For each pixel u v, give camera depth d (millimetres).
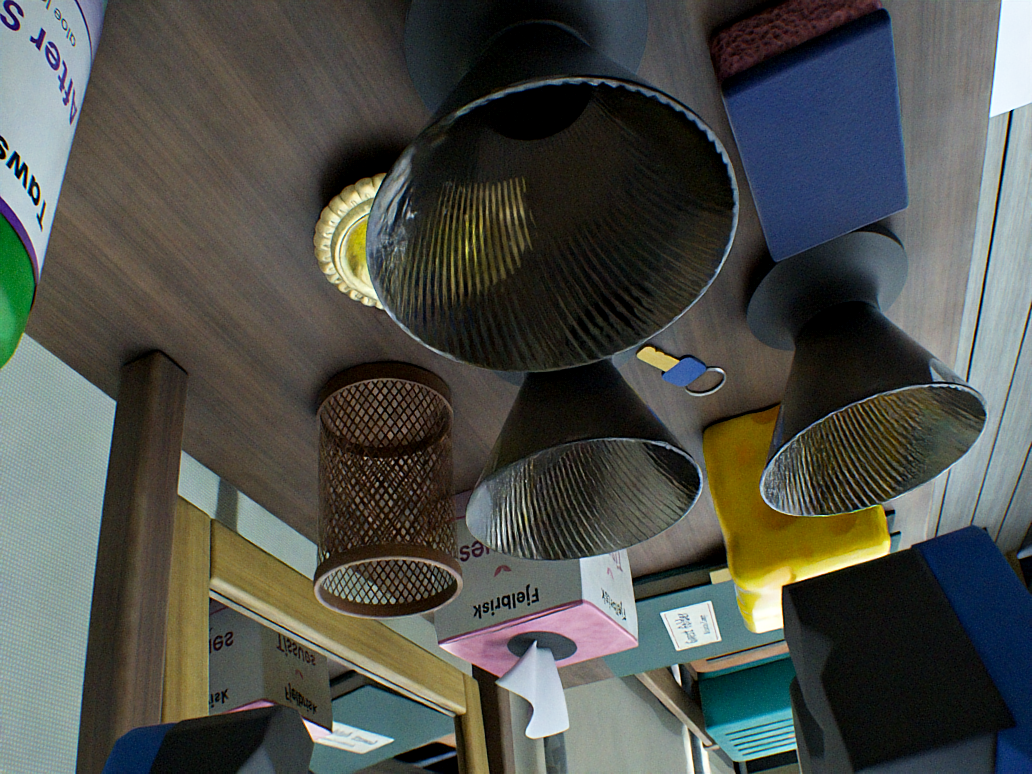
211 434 494
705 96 334
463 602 552
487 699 779
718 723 1768
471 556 562
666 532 684
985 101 346
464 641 550
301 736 63
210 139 323
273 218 362
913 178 382
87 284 378
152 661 366
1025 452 2582
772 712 1735
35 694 418
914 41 318
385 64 306
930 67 329
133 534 377
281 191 350
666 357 478
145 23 278
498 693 778
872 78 291
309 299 407
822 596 53
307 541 745
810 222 351
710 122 345
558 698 574
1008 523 3099
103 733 339
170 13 276
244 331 421
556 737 1149
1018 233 1678
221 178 339
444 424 466
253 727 58
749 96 294
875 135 313
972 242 426
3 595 415
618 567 596
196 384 452
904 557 53
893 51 282
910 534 762
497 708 772
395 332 436
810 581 55
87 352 418
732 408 536
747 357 490
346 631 570
